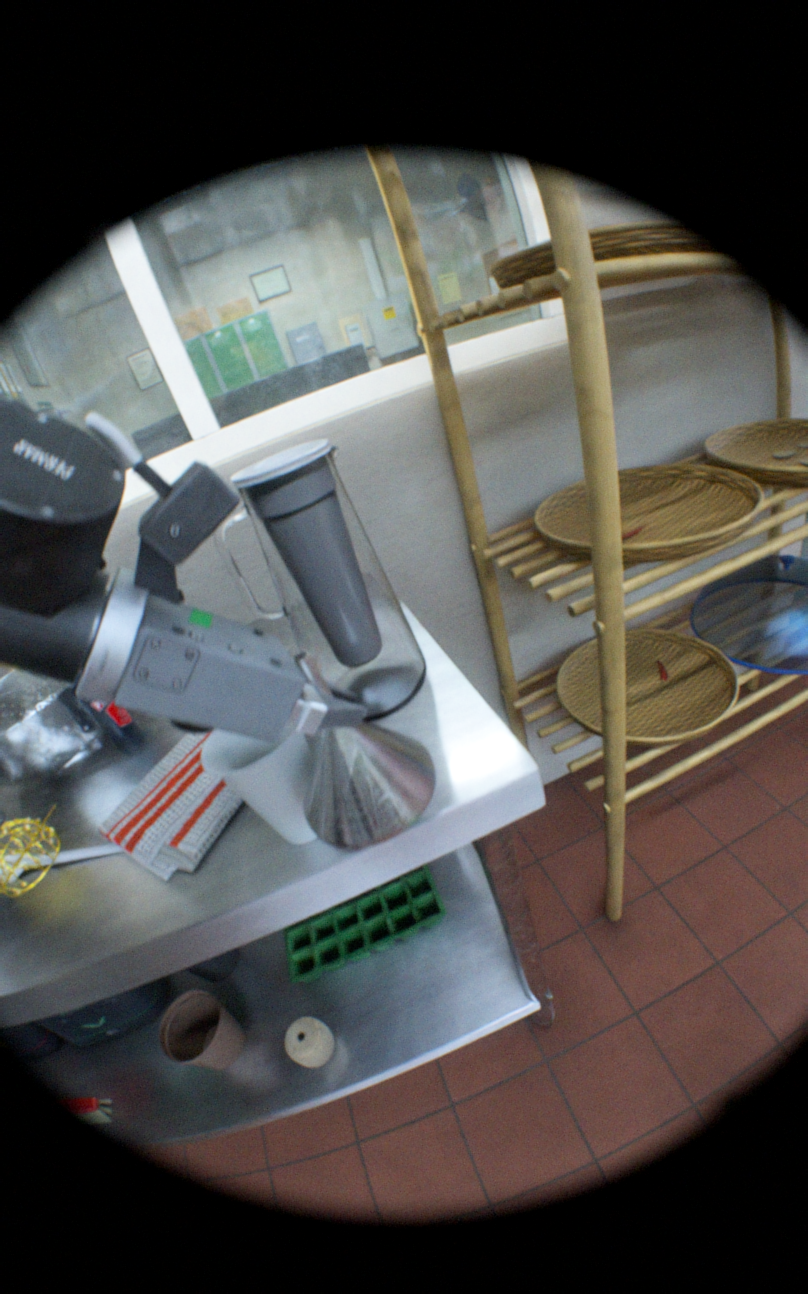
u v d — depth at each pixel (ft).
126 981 1.243
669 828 3.672
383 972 2.845
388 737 1.034
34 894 1.448
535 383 2.550
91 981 1.203
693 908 3.136
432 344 2.171
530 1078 2.651
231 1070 2.580
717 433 2.831
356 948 3.017
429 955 2.851
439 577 2.997
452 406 2.344
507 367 2.464
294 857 1.282
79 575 0.558
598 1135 2.282
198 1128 2.327
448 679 1.710
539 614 3.380
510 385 2.519
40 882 1.488
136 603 0.661
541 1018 2.662
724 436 2.861
